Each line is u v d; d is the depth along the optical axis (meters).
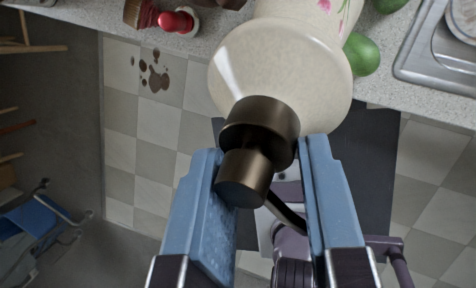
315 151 0.089
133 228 2.150
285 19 0.099
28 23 1.658
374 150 0.686
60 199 2.244
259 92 0.101
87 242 2.383
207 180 0.092
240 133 0.097
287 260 0.513
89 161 1.987
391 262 0.556
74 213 2.269
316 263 0.071
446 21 0.543
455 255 1.545
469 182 1.369
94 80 1.699
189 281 0.072
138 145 1.813
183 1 0.502
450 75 0.439
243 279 2.064
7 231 2.001
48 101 1.861
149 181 1.915
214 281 0.089
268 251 0.677
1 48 1.337
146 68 1.573
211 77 0.120
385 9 0.393
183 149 1.733
